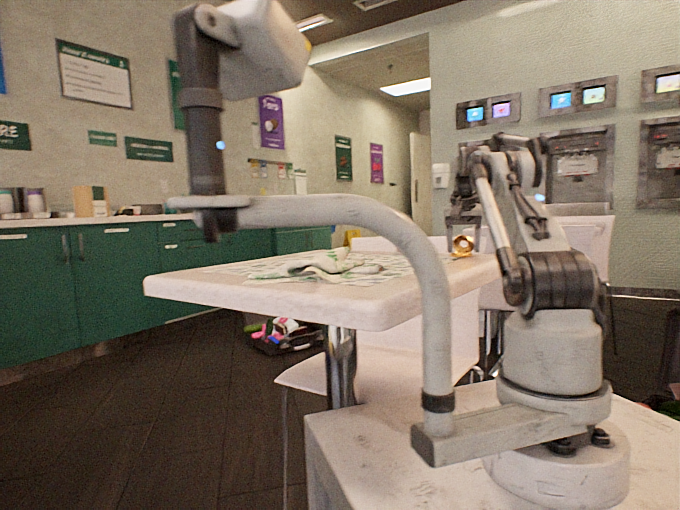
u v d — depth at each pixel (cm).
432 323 37.5
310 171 557.7
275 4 34.0
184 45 32.3
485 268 84.7
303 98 542.0
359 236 614.4
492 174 58.0
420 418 60.2
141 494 141.1
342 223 35.9
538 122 413.6
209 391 220.2
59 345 260.1
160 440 174.3
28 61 294.2
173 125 386.0
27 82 293.9
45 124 303.2
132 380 239.9
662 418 57.9
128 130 353.1
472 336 126.7
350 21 473.0
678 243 367.5
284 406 117.5
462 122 448.5
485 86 435.7
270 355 269.1
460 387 69.9
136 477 150.4
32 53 296.0
